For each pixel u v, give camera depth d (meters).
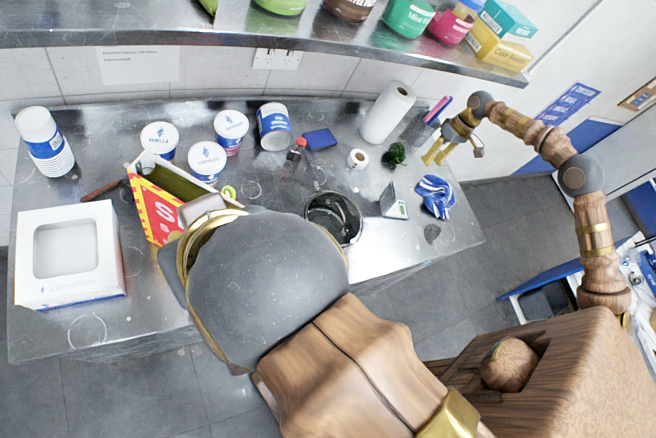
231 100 0.953
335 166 1.071
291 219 0.133
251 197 0.904
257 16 0.494
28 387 1.079
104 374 1.226
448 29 0.684
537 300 2.017
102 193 0.743
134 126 0.863
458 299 2.154
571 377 0.366
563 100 1.754
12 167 0.849
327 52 0.555
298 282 0.112
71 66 0.662
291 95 1.071
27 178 0.679
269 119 0.939
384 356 0.097
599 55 1.389
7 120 0.704
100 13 0.376
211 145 0.808
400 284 2.034
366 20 0.627
